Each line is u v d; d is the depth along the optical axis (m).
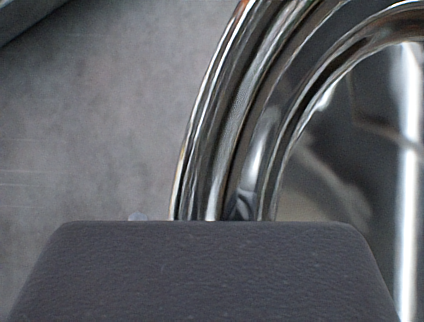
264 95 0.131
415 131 0.150
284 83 0.132
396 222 0.152
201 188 0.122
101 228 0.052
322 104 0.143
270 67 0.130
